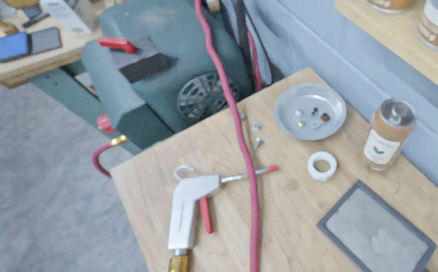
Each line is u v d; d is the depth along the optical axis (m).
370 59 0.457
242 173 0.444
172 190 0.435
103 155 1.471
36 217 1.274
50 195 1.335
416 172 0.475
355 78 0.527
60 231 1.244
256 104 0.543
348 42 0.481
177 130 0.639
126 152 1.488
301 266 0.382
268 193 0.440
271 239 0.400
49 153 1.462
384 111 0.354
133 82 0.477
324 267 0.382
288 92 0.517
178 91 0.548
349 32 0.463
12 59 0.679
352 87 0.555
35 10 0.786
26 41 0.704
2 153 1.448
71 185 1.368
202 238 0.396
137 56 0.457
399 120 0.351
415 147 0.491
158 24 0.578
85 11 0.742
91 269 1.165
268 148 0.487
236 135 0.472
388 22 0.272
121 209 1.314
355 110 0.599
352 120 0.532
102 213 1.299
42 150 1.470
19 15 0.787
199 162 0.465
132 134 0.572
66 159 1.447
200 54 0.542
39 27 0.762
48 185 1.363
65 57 0.722
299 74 0.597
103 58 0.602
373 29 0.277
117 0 0.773
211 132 0.500
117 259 1.191
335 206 0.421
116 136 1.035
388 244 0.395
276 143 0.494
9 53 0.679
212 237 0.398
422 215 0.432
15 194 1.329
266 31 0.772
